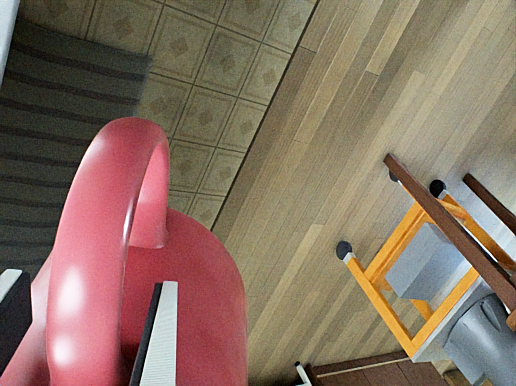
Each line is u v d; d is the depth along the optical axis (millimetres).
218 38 1275
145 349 95
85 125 1223
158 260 149
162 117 1327
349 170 1860
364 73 1607
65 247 94
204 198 1573
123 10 1117
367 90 1660
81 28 1095
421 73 1747
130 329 122
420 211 1855
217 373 130
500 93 2070
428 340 1745
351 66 1561
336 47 1487
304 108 1564
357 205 2019
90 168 104
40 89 1119
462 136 2114
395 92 1736
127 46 1169
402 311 2866
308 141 1660
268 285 2031
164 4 1155
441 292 2994
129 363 113
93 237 94
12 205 1250
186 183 1500
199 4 1198
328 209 1936
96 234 95
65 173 1271
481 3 1694
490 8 1732
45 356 112
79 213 96
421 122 1912
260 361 2366
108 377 98
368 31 1513
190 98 1336
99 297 93
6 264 1340
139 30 1161
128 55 1171
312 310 2333
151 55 1211
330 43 1467
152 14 1155
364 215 2087
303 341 2468
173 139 1385
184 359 123
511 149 2398
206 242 173
